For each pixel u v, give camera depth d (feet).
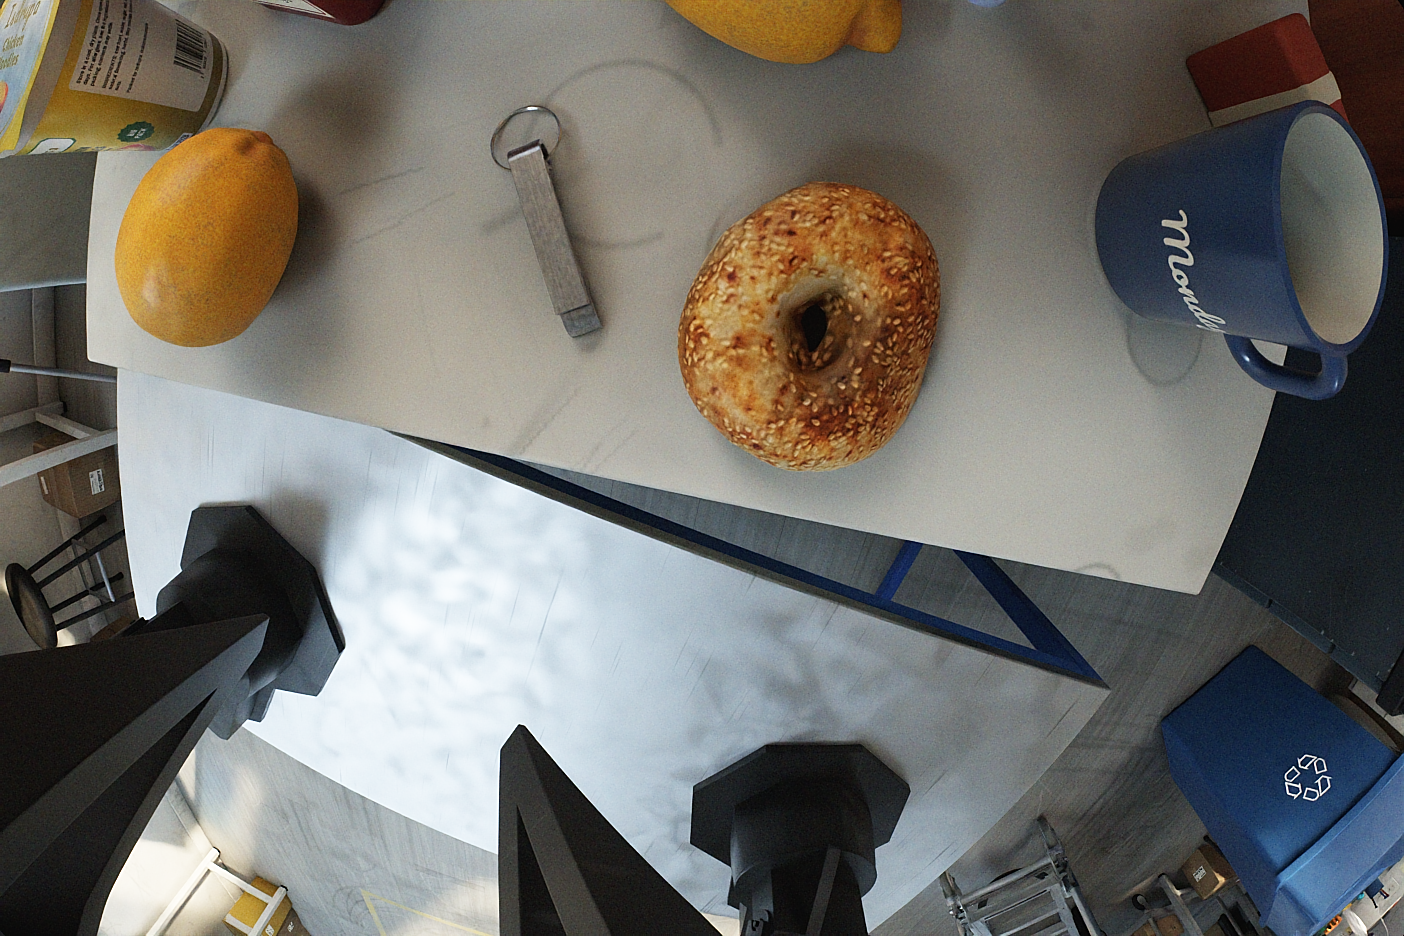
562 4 0.500
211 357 0.658
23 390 3.122
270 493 1.230
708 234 0.586
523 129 0.554
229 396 1.150
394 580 1.280
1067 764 4.246
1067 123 0.504
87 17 0.235
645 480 0.681
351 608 1.323
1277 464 1.385
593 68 0.528
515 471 1.240
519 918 0.227
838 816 1.255
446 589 1.276
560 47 0.519
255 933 5.228
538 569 1.239
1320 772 2.228
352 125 0.551
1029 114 0.507
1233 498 0.637
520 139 0.558
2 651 2.875
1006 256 0.568
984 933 3.967
